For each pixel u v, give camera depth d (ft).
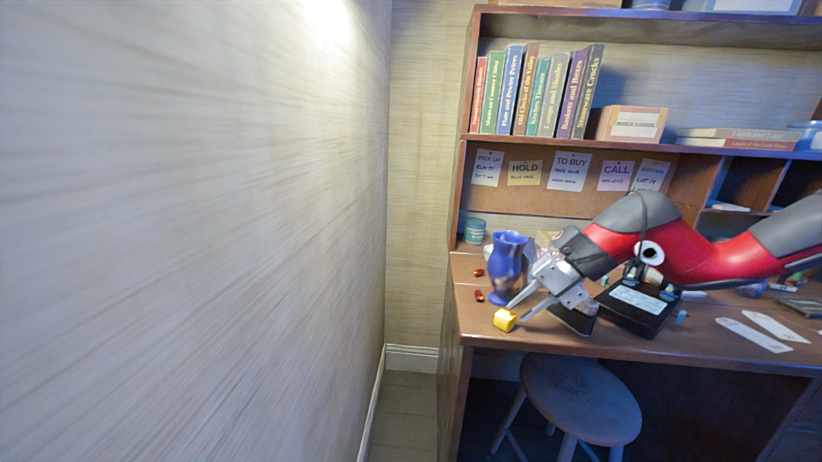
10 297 0.368
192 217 0.645
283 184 1.037
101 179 0.461
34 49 0.374
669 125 3.175
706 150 2.636
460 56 3.085
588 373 2.857
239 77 0.765
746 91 3.017
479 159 3.393
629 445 3.545
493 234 2.152
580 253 1.624
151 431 0.582
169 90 0.567
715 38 2.668
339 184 1.684
